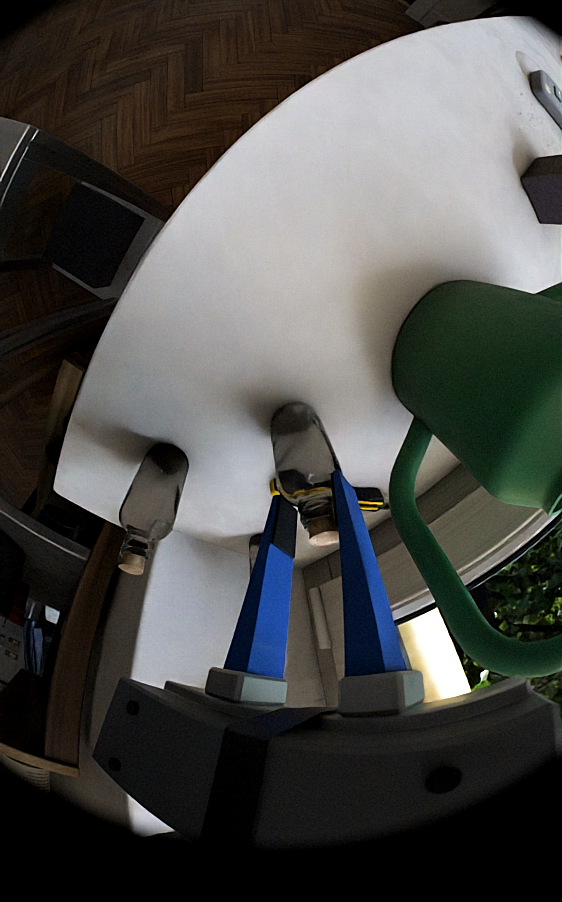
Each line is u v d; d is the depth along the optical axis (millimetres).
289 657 205
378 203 116
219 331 149
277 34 301
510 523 156
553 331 63
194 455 197
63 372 492
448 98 69
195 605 203
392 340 163
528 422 68
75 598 200
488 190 106
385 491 252
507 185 101
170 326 143
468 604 75
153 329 143
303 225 122
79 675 121
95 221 492
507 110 60
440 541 203
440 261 135
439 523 215
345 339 159
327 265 134
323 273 137
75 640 156
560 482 58
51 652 362
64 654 131
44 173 490
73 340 536
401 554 227
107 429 176
